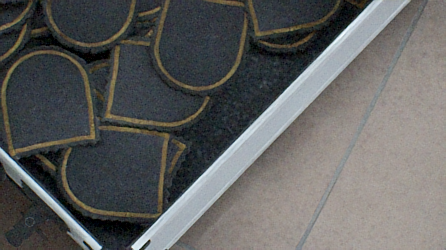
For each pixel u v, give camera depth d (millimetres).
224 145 758
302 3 775
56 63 762
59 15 768
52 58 763
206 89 757
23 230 690
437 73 827
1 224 794
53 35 765
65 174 741
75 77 759
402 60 829
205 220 795
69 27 767
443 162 808
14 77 759
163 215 674
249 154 739
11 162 681
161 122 750
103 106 753
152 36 767
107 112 751
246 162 753
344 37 706
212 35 768
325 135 813
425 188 803
